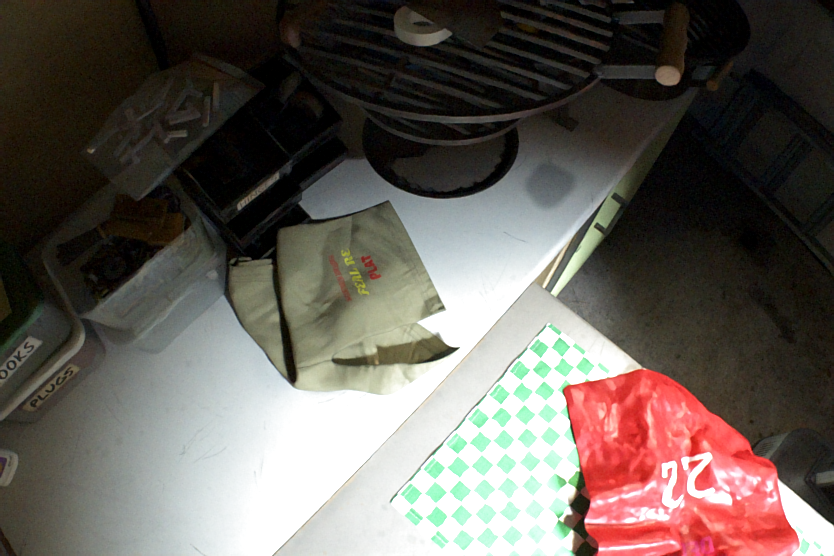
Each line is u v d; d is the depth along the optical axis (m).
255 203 0.622
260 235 0.686
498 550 0.539
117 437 0.563
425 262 0.690
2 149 0.550
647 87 0.838
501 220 0.725
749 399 1.563
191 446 0.565
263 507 0.538
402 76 0.387
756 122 1.863
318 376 0.591
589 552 0.537
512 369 0.640
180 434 0.571
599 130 0.814
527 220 0.726
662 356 1.634
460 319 0.654
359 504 0.561
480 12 0.407
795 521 0.545
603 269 1.781
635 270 1.783
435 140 0.479
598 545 0.540
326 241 0.694
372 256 0.684
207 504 0.535
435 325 0.650
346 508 0.558
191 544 0.512
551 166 0.773
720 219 1.904
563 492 0.570
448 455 0.589
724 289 1.758
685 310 1.715
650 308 1.716
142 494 0.534
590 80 0.388
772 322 1.699
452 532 0.548
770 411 1.542
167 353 0.618
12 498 0.511
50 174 0.641
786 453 1.228
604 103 0.845
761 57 1.787
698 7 0.764
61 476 0.533
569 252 1.055
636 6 0.760
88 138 0.662
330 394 0.604
